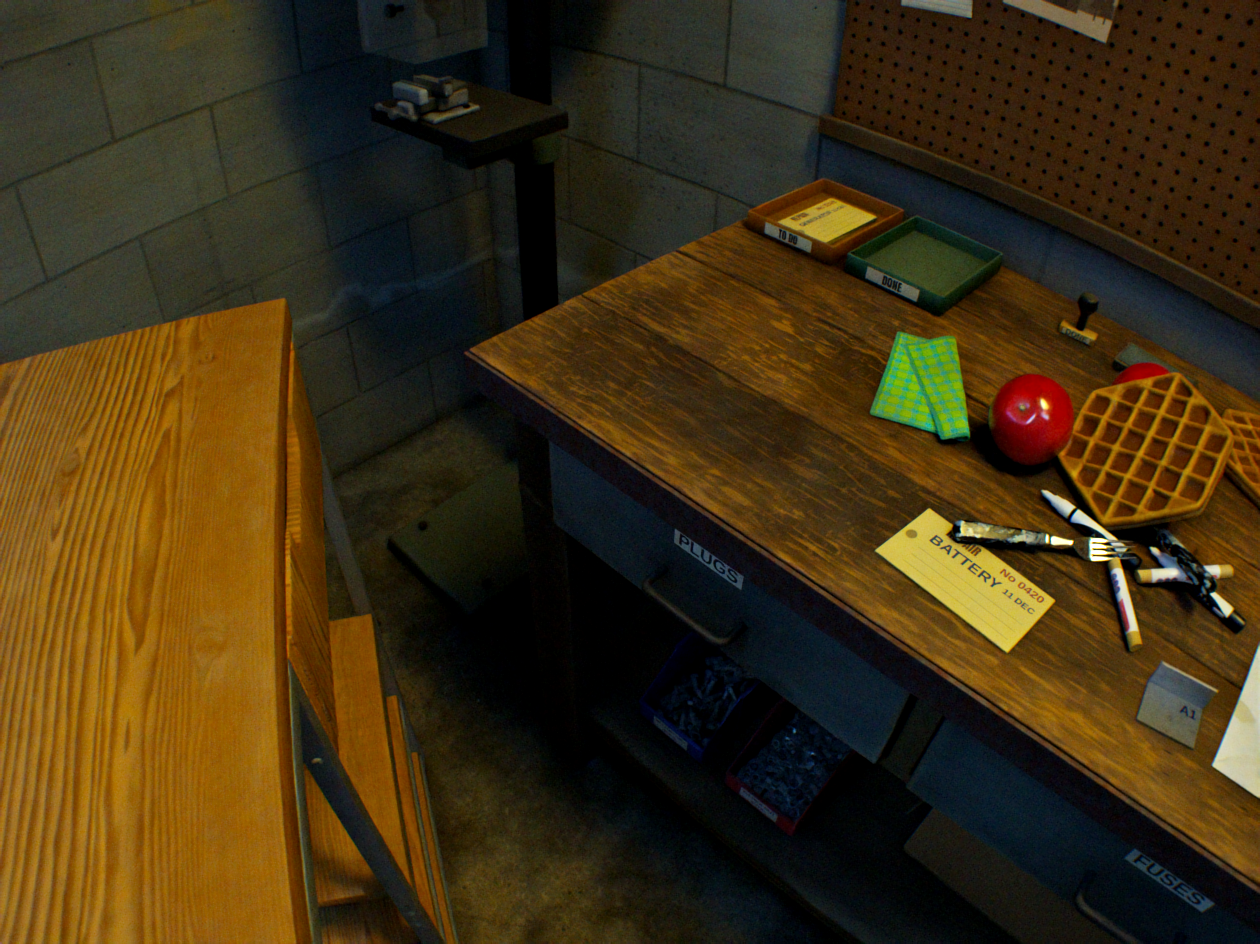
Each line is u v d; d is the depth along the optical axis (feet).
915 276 3.584
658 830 4.744
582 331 3.225
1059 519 2.507
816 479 2.630
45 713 1.600
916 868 3.931
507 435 7.356
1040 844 2.199
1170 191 2.914
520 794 4.904
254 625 1.828
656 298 3.416
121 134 4.189
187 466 2.225
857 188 4.171
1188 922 1.858
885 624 2.211
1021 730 1.958
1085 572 2.341
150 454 2.262
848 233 3.853
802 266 3.646
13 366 2.628
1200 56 2.537
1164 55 2.639
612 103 5.110
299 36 4.705
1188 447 2.326
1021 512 2.530
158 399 2.458
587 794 4.915
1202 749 1.858
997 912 3.373
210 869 1.385
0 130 3.618
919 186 3.897
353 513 6.632
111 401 2.454
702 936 4.252
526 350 3.128
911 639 2.172
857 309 3.390
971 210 3.752
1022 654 2.125
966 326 3.328
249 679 1.719
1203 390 3.077
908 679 2.195
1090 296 3.170
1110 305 3.439
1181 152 2.793
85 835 1.398
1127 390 2.605
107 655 1.736
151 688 1.681
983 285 3.602
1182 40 2.556
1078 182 3.221
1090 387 3.044
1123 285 3.341
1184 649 2.111
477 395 7.711
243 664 1.747
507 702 5.390
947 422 2.794
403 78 5.448
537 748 5.145
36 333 4.381
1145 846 1.781
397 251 6.237
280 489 2.232
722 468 2.662
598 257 5.992
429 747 5.122
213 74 4.427
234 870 1.390
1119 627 2.179
